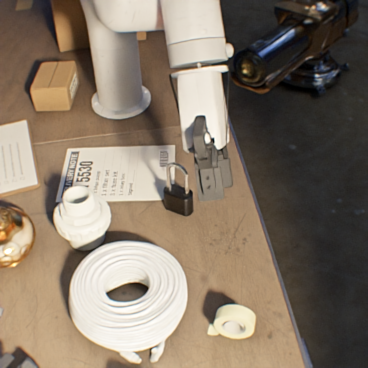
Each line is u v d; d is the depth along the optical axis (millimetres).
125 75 1147
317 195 2280
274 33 2440
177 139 1137
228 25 3356
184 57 713
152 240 947
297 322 1851
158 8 756
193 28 704
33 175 1072
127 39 1100
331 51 3099
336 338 1794
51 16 1576
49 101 1211
